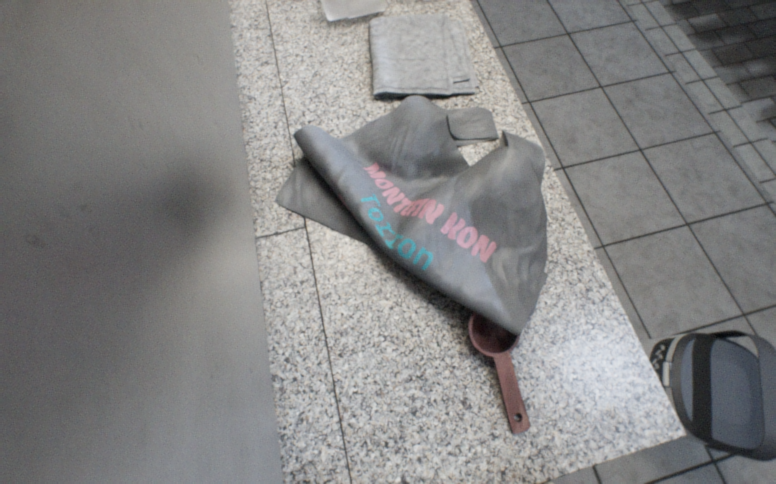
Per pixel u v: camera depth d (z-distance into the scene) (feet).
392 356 1.258
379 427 1.173
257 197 1.507
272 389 1.222
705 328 4.253
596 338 1.284
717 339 3.051
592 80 5.745
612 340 1.281
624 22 6.271
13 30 0.456
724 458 3.745
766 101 5.591
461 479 1.118
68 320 0.465
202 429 0.703
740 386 2.901
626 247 4.641
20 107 0.471
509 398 1.173
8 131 0.446
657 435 1.166
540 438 1.162
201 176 1.055
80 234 0.519
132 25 0.813
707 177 5.053
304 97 1.708
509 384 1.180
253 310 1.211
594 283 1.361
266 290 1.354
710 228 4.752
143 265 0.645
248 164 1.570
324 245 1.418
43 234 0.459
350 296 1.340
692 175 5.065
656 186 4.998
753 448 2.741
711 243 4.669
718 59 5.937
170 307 0.695
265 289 1.356
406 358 1.256
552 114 5.478
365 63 1.793
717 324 4.274
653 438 1.163
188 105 1.017
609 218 4.804
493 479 1.119
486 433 1.167
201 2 1.473
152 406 0.580
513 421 1.161
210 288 0.940
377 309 1.321
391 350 1.266
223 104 1.434
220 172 1.218
